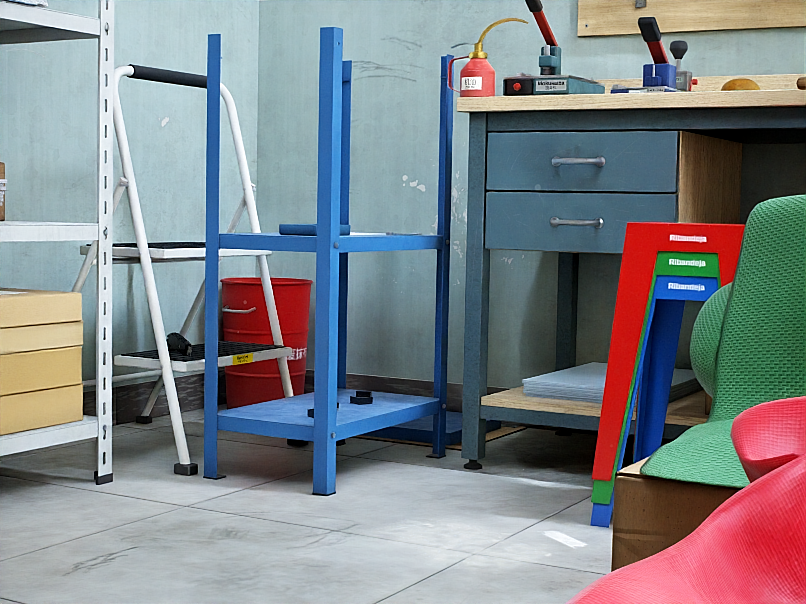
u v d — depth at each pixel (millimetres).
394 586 1950
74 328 2556
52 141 3067
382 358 3608
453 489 2635
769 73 3051
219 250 2910
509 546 2195
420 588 1942
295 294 3498
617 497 721
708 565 489
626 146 2631
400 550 2156
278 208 3753
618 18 3210
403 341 3573
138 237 2749
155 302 2741
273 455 2958
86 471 2736
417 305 3546
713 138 2789
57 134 3080
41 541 2163
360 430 2653
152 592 1892
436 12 3472
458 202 3469
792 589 518
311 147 3688
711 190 2795
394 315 3583
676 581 458
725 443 756
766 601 509
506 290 3413
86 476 2686
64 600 1843
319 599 1877
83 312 3189
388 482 2690
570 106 2662
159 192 3414
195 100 3523
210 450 2682
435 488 2641
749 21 3053
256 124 3771
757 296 937
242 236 2618
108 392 2616
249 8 3712
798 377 900
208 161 2646
